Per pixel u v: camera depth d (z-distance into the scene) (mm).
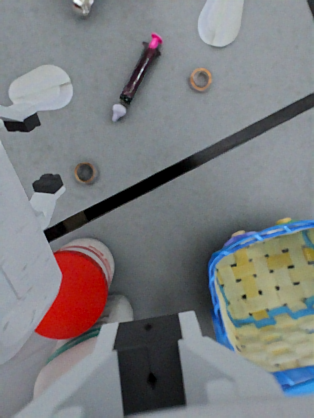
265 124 1289
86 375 67
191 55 400
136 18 395
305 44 404
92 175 396
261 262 435
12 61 393
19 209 191
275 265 434
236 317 428
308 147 431
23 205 194
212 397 56
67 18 393
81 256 323
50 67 393
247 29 401
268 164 430
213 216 431
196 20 398
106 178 404
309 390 205
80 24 394
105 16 394
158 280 434
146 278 433
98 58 396
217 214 431
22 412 60
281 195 433
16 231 191
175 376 77
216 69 402
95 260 336
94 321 326
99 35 395
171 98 402
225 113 405
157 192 427
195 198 429
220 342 277
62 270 322
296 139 430
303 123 429
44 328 325
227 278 432
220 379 63
